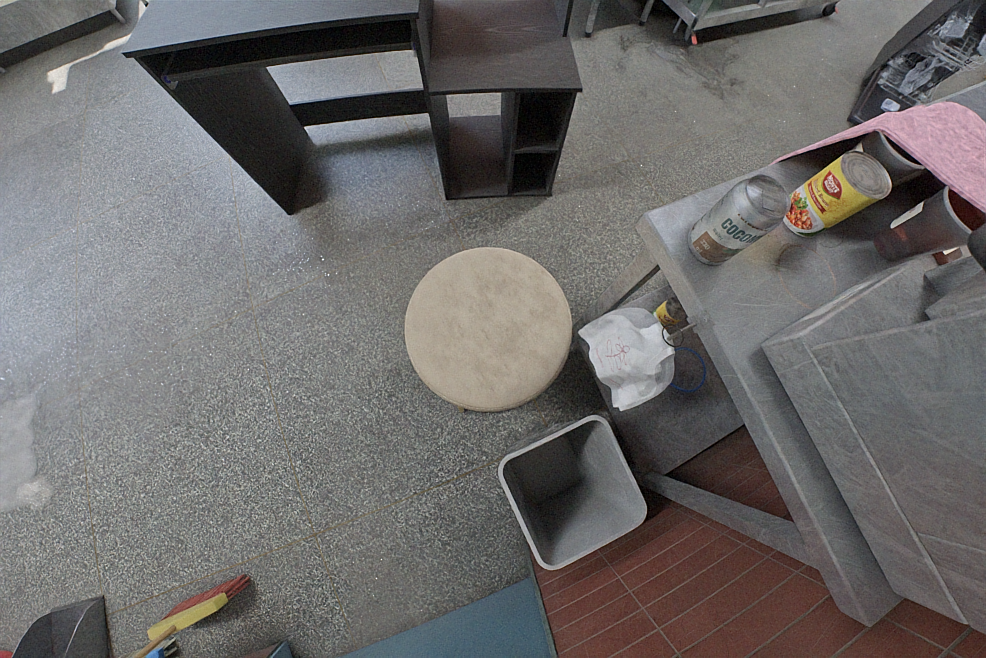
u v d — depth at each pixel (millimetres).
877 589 302
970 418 195
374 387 1148
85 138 1494
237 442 1081
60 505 992
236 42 730
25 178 1421
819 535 323
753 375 373
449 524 1026
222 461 1061
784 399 365
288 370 1158
